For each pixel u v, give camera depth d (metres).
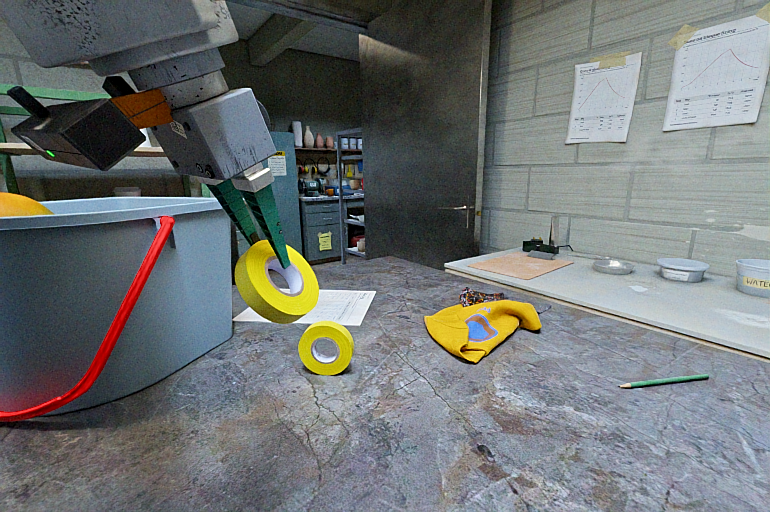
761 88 1.006
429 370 0.572
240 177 0.287
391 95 1.996
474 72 1.508
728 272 1.115
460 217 1.689
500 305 0.695
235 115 0.265
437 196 1.800
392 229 2.171
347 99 5.114
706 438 0.424
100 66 0.227
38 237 0.424
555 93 1.455
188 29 0.202
